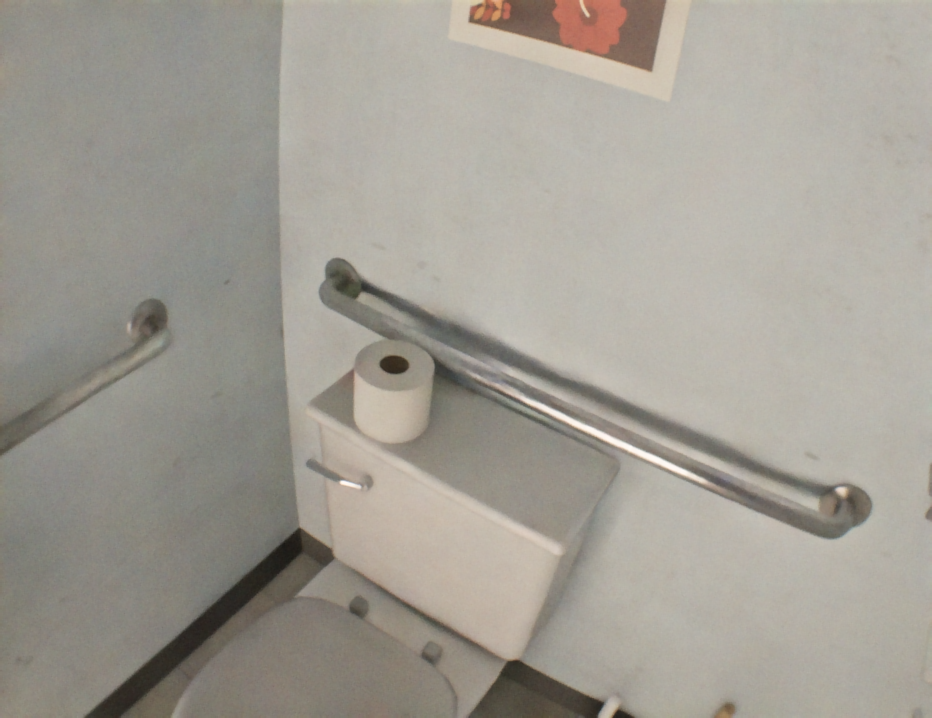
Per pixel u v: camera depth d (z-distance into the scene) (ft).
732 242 2.634
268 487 4.704
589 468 3.221
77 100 2.447
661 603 3.590
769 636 3.297
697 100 2.492
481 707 4.455
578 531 2.922
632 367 3.090
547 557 2.922
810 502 2.874
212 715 2.750
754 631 3.335
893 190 2.232
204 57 2.984
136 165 2.858
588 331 3.135
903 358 2.425
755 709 3.583
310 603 3.478
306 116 3.498
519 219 3.091
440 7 2.871
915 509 2.606
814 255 2.480
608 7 2.511
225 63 3.115
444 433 3.298
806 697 3.340
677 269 2.799
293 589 5.095
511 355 3.416
